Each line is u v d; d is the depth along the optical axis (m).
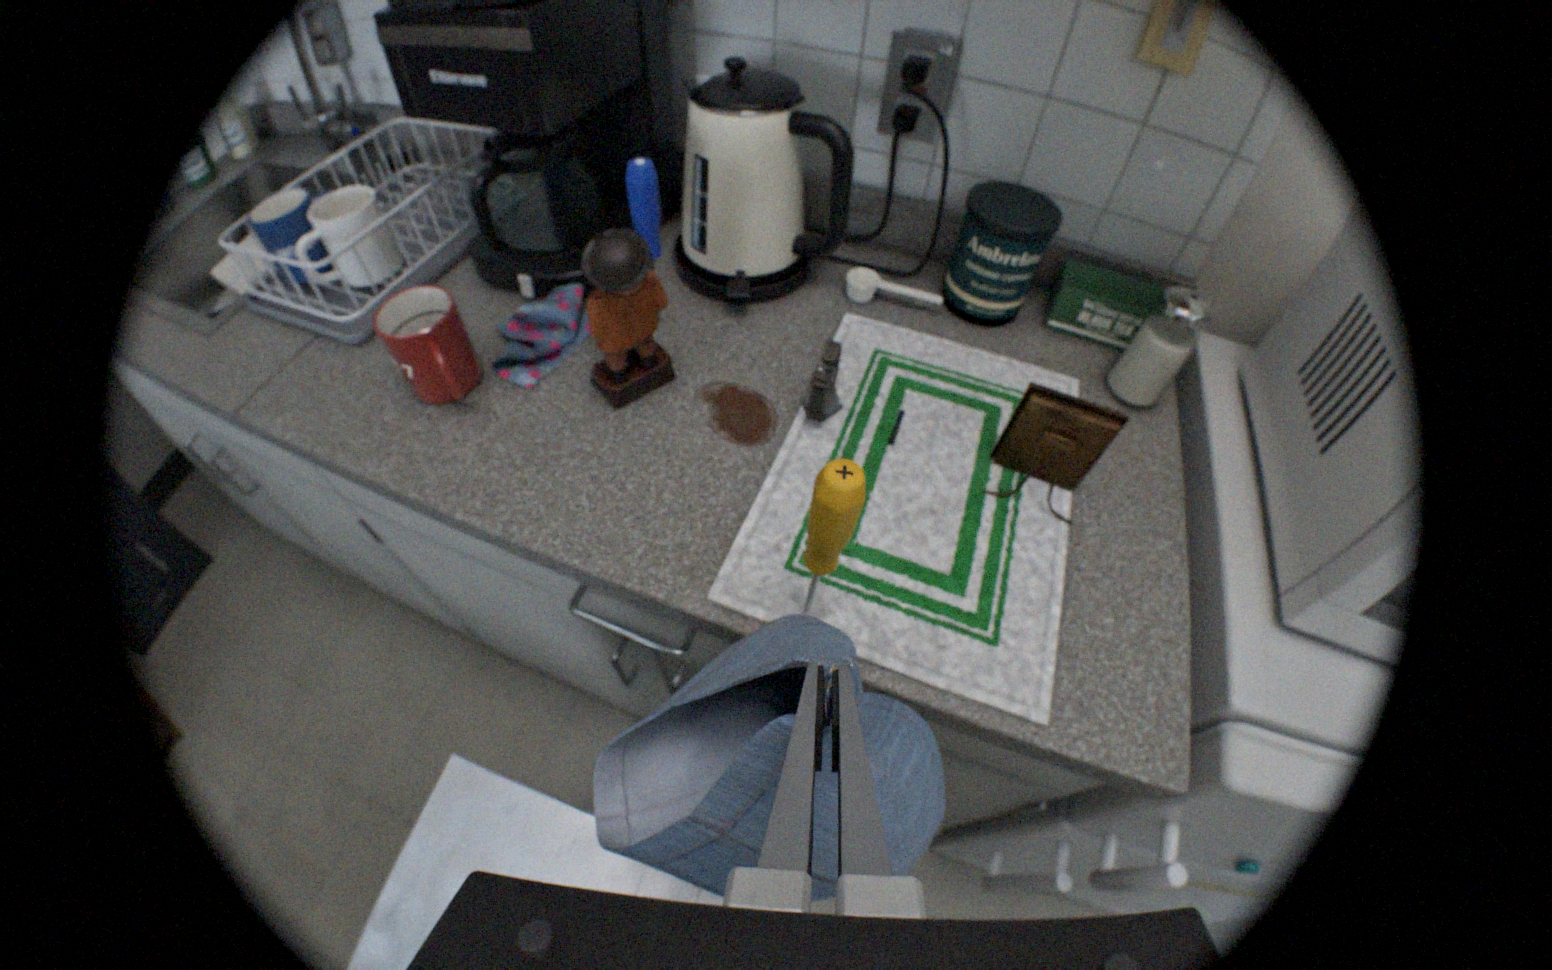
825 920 0.089
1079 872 0.805
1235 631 0.460
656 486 0.543
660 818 0.330
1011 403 0.615
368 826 1.107
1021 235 0.587
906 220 0.747
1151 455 0.585
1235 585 0.486
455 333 0.553
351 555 1.099
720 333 0.671
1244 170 0.559
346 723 1.229
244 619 1.354
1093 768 0.413
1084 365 0.662
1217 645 0.469
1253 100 0.501
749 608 0.470
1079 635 0.468
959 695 0.437
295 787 1.135
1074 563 0.508
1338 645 0.450
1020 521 0.527
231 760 1.149
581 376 0.624
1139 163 0.607
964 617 0.471
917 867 1.115
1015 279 0.636
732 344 0.661
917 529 0.519
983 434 0.588
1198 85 0.519
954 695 0.438
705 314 0.690
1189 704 0.433
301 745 1.190
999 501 0.540
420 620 1.386
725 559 0.495
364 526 0.820
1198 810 0.449
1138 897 0.833
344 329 0.658
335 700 1.257
